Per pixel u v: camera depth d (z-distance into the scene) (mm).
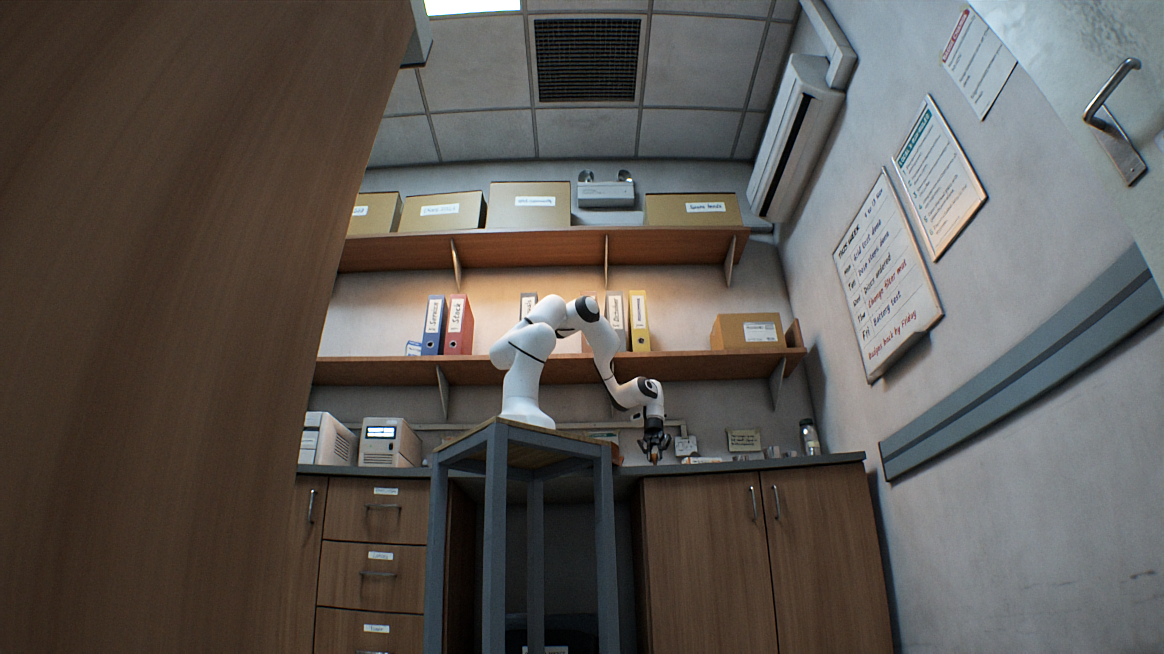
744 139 3147
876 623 1614
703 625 1628
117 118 82
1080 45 689
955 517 1399
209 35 109
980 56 1198
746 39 2531
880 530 1837
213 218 120
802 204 2581
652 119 3009
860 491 1847
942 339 1506
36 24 55
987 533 1245
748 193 2814
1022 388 1128
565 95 2843
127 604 79
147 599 86
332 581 1650
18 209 60
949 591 1381
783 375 2566
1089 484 904
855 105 1960
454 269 2860
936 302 1514
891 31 1625
